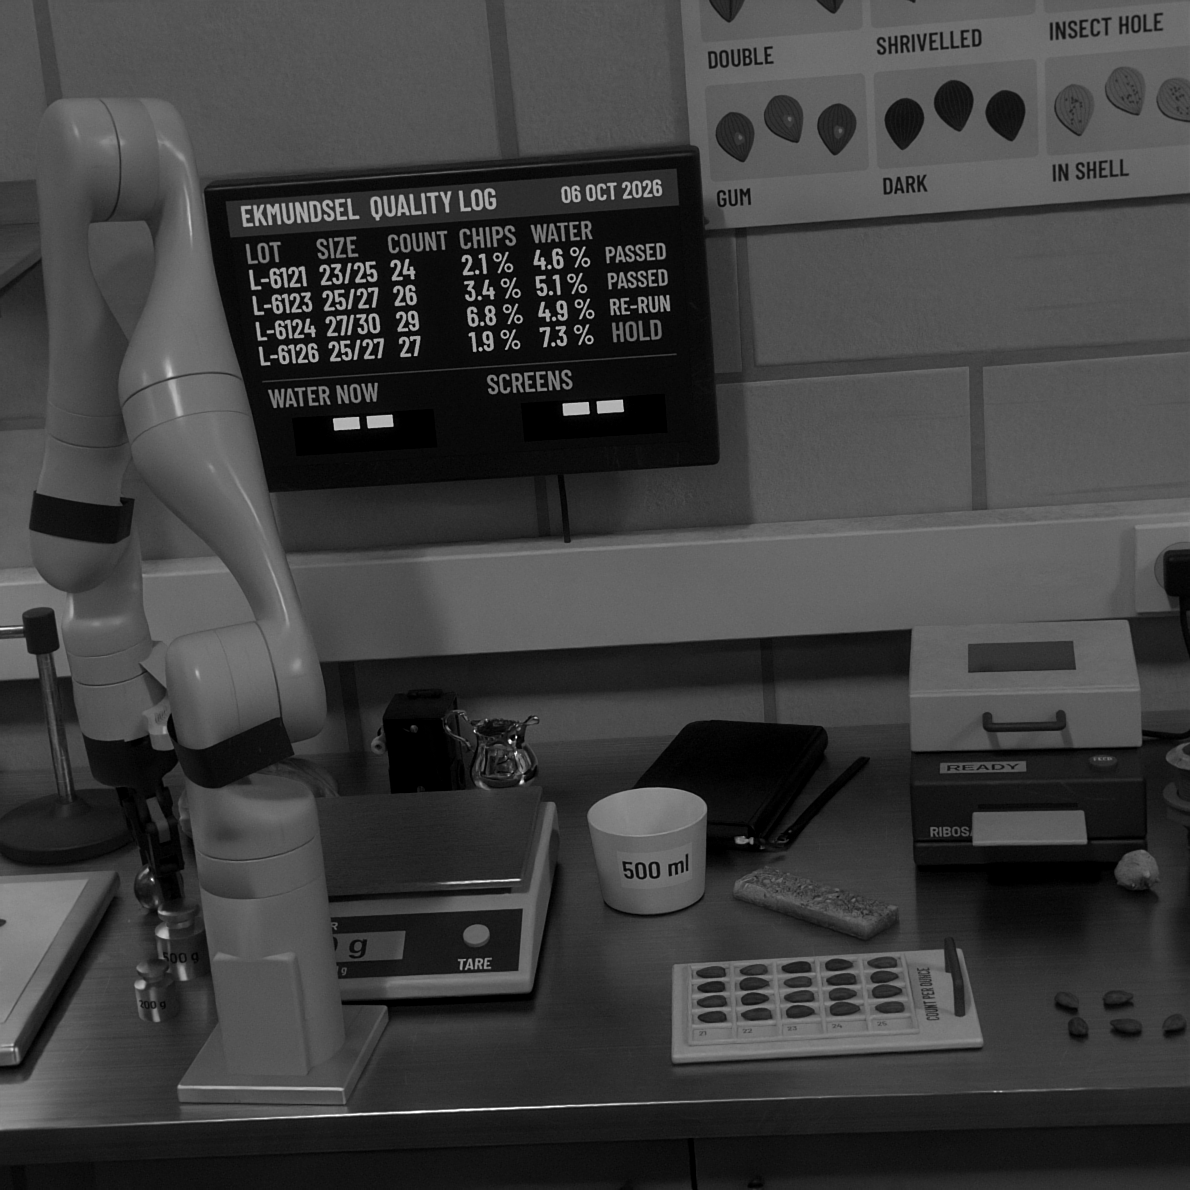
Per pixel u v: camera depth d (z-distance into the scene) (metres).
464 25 2.317
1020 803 2.130
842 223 2.347
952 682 2.193
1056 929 2.051
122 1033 2.020
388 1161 1.926
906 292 2.362
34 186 2.383
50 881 2.255
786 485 2.428
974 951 2.027
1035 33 2.273
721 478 2.431
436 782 2.373
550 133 2.341
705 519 2.445
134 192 1.932
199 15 2.332
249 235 2.303
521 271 2.294
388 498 2.461
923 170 2.318
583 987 2.025
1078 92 2.287
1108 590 2.382
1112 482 2.403
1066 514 2.377
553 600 2.425
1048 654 2.234
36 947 2.131
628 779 2.415
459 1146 1.917
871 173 2.322
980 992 1.963
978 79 2.289
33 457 2.476
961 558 2.382
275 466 2.369
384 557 2.433
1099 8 2.263
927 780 2.139
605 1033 1.951
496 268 2.295
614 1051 1.923
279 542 1.874
